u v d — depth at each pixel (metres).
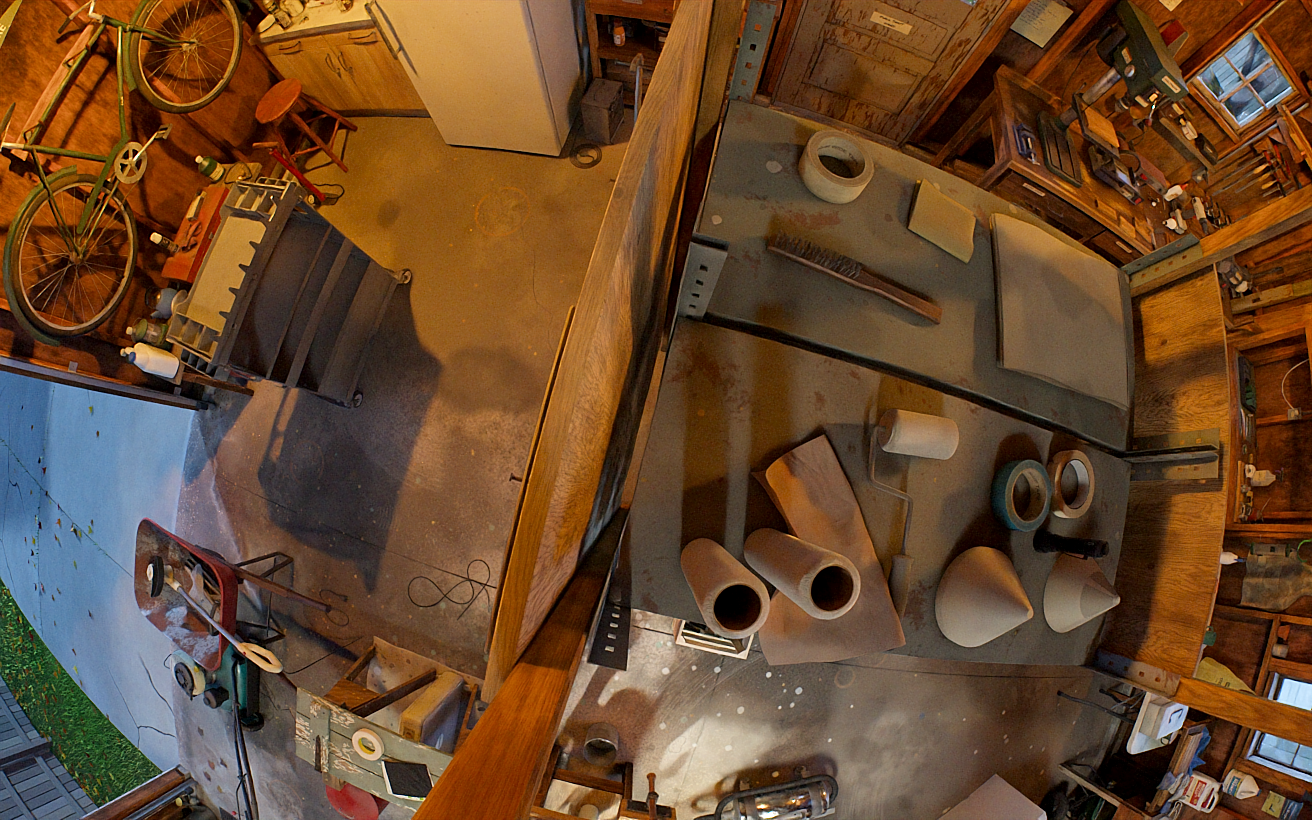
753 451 0.604
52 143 0.770
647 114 0.332
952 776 1.995
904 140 2.323
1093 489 0.572
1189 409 0.503
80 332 1.078
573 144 2.375
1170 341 0.560
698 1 0.350
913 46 1.667
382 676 2.072
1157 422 0.582
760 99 2.363
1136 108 1.244
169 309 1.633
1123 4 0.795
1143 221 1.425
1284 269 1.094
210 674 1.819
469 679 2.079
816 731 2.050
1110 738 1.926
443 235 2.323
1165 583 0.487
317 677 2.063
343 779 1.375
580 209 2.335
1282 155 0.659
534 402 2.226
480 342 2.258
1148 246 1.474
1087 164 1.515
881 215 0.643
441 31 1.476
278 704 2.034
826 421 0.609
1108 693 1.932
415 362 2.248
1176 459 0.494
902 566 0.555
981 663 2.075
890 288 0.614
